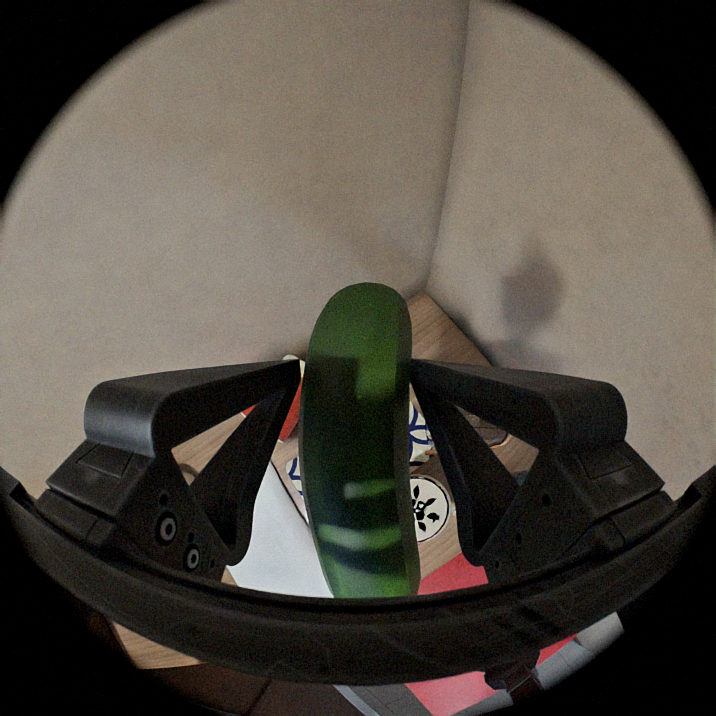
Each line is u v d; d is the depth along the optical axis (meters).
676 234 0.105
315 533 0.082
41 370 0.163
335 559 0.076
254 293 0.301
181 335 0.277
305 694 0.508
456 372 0.068
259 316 0.337
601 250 0.185
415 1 0.096
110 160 0.106
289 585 0.322
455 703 0.247
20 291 0.107
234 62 0.102
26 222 0.083
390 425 0.090
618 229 0.156
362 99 0.173
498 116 0.189
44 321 0.141
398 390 0.096
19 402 0.154
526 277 0.300
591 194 0.162
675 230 0.104
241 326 0.331
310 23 0.097
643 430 0.209
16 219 0.075
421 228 0.379
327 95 0.158
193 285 0.239
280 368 0.087
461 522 0.061
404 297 0.531
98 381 0.233
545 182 0.199
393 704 0.613
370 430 0.086
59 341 0.165
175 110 0.109
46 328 0.146
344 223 0.293
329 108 0.169
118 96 0.076
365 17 0.103
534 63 0.114
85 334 0.185
